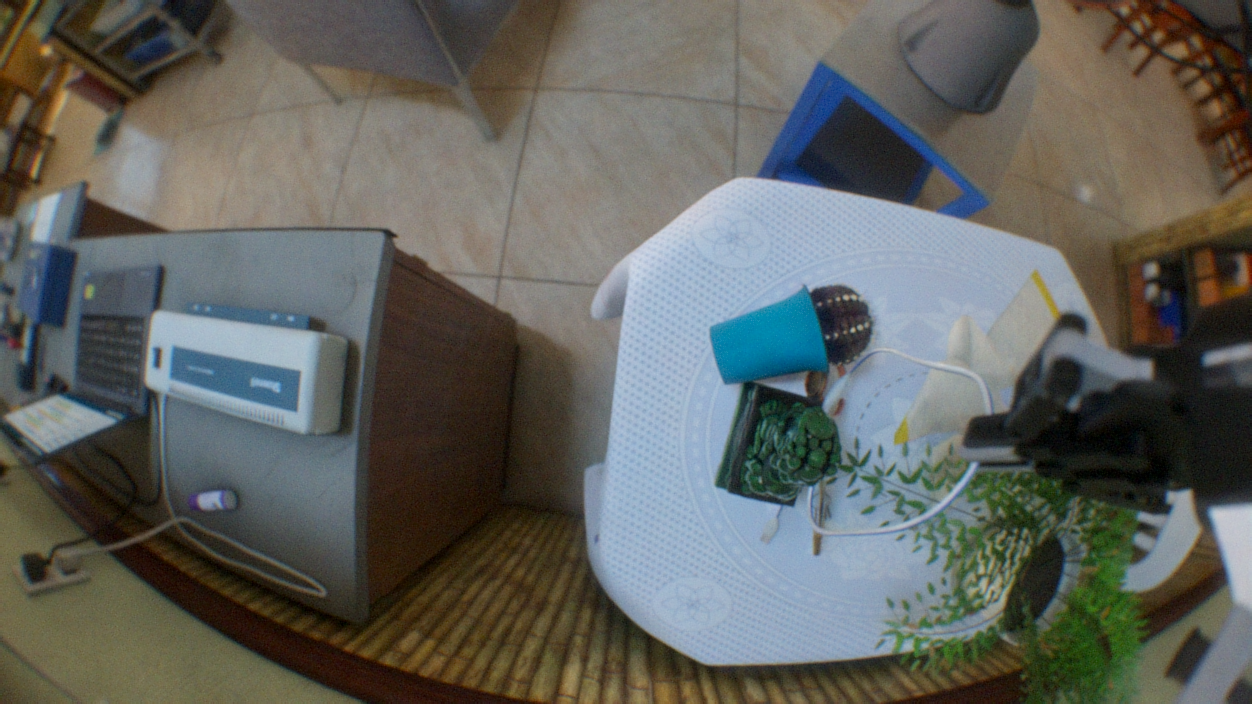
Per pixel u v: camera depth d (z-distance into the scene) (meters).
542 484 1.194
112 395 0.444
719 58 1.312
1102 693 0.243
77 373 0.448
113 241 0.488
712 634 0.469
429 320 0.646
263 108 1.323
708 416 0.496
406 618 0.515
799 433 0.334
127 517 0.448
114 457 0.451
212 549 0.440
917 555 0.477
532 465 1.199
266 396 0.394
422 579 0.646
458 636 0.502
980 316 0.505
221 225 1.278
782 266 0.510
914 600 0.471
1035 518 0.343
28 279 0.403
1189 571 0.439
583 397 1.215
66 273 0.462
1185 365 0.071
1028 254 0.509
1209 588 0.315
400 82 1.316
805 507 0.486
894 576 0.475
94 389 0.445
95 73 1.005
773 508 0.486
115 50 1.040
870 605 0.472
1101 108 1.324
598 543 0.520
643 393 0.497
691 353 0.502
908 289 0.508
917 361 0.297
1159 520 0.431
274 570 0.440
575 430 1.207
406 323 0.576
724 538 0.483
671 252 0.504
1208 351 0.063
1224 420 0.053
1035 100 1.315
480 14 0.897
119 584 0.293
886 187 1.009
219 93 1.343
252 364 0.398
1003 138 0.644
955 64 0.581
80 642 0.161
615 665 0.493
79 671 0.128
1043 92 1.321
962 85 0.603
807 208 0.514
